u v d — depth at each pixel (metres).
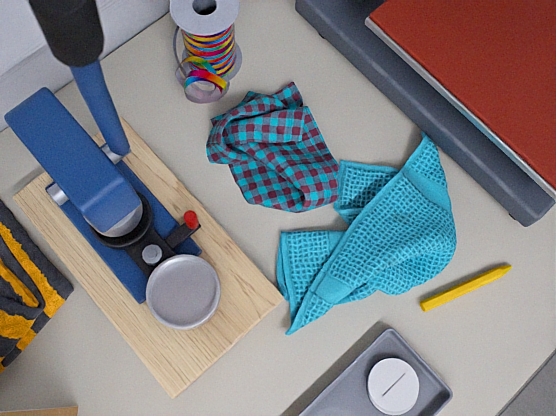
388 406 0.604
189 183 0.692
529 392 1.390
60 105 0.500
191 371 0.599
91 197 0.474
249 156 0.698
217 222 0.677
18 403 0.609
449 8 0.645
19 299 0.613
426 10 0.643
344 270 0.629
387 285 0.628
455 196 0.694
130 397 0.614
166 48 0.749
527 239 0.678
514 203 0.649
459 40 0.632
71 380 0.618
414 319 0.646
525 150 0.592
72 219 0.641
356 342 0.637
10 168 0.693
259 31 0.760
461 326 0.645
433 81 0.626
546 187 0.592
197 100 0.722
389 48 0.698
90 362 0.625
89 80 0.331
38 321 0.620
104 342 0.631
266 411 0.613
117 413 0.609
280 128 0.687
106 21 0.701
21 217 0.674
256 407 0.614
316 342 0.636
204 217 0.651
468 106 0.610
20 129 0.491
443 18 0.640
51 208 0.651
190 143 0.708
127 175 0.659
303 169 0.665
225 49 0.683
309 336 0.638
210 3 0.658
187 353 0.604
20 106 0.501
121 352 0.629
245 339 0.635
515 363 0.633
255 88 0.734
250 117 0.690
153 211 0.646
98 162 0.483
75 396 0.613
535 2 0.651
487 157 0.656
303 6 0.729
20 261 0.634
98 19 0.268
